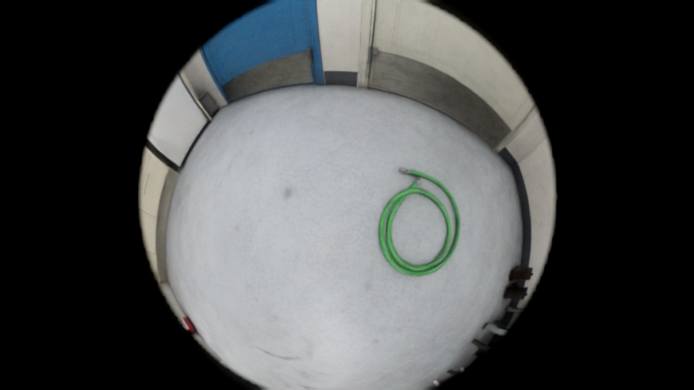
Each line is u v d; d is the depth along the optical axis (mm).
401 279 259
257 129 440
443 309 209
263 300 226
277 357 128
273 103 519
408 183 346
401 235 298
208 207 314
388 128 423
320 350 172
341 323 217
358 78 492
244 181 349
